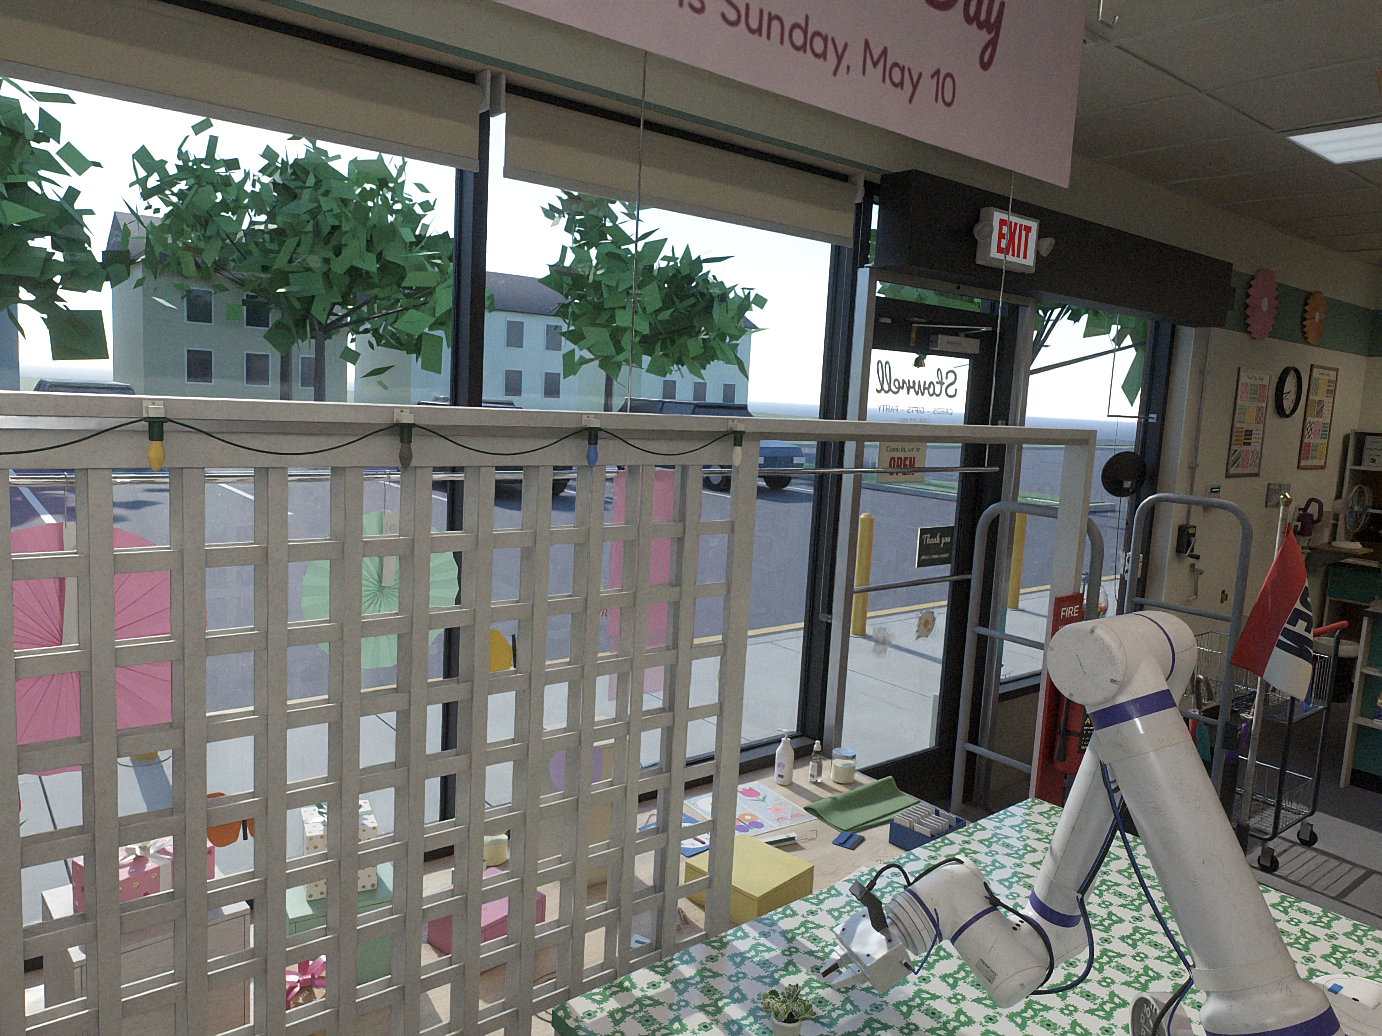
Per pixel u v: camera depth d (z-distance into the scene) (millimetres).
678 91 2809
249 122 2149
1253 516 5802
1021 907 2093
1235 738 3540
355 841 1542
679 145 2892
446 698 1617
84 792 1322
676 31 1411
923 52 1749
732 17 1471
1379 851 4155
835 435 2104
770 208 3148
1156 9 2625
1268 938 1248
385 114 2339
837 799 3208
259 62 2152
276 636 1423
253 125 2155
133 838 1343
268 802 1447
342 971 1557
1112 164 4278
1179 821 1301
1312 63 2955
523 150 2577
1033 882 2207
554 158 2637
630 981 1756
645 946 2018
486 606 1635
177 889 1414
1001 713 4515
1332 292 6125
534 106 2581
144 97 2018
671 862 1978
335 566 1499
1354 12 2576
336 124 2271
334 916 1572
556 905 2525
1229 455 5459
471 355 2618
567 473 2006
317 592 1724
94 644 1277
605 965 1947
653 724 1909
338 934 1552
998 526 4301
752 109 2990
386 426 1475
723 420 1895
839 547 3596
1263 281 5400
